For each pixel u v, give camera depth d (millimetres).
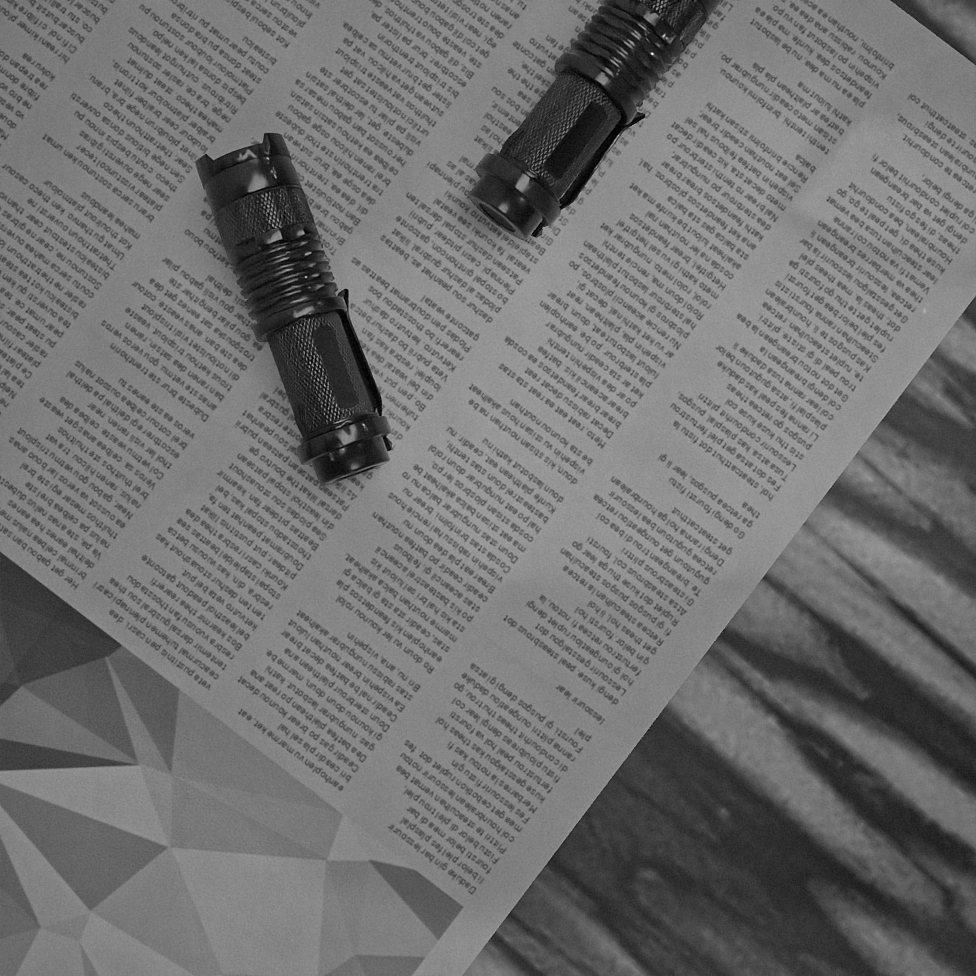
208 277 438
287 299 414
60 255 438
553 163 419
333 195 440
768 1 443
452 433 438
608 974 434
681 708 437
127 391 437
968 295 442
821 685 438
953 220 442
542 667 436
